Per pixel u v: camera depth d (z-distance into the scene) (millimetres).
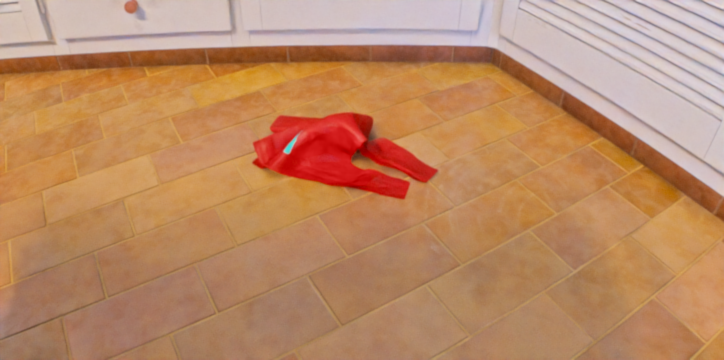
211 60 1268
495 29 1231
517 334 705
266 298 746
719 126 802
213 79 1224
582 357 674
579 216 886
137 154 998
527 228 863
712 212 887
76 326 692
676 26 816
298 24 1192
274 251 816
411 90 1191
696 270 789
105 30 1173
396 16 1187
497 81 1236
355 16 1184
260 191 922
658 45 861
